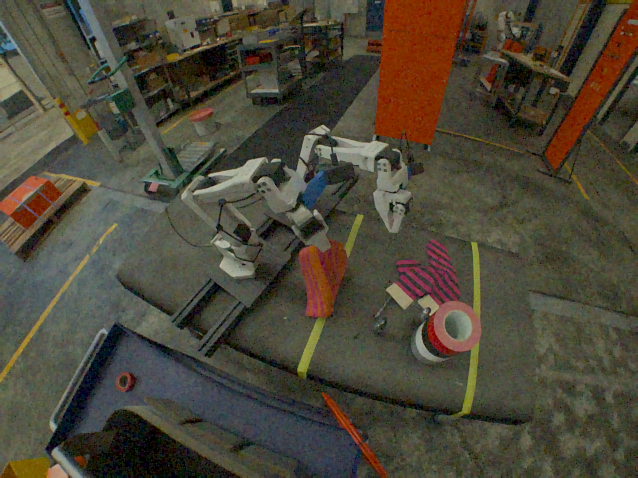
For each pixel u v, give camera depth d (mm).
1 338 1089
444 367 411
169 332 1214
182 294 543
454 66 5017
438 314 354
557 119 3113
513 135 2540
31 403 849
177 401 491
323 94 3290
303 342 469
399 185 393
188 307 488
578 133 1575
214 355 1139
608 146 2592
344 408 967
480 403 360
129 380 499
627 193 1814
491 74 3916
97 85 3437
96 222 1864
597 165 2180
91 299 1341
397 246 603
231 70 4198
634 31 860
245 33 3959
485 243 1495
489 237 1525
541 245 1447
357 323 485
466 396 372
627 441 602
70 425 405
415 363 425
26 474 511
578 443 671
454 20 1238
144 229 1748
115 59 1090
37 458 618
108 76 1032
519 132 2613
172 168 1927
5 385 884
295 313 509
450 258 569
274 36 2544
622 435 627
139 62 2452
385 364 430
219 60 3789
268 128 2627
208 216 375
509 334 433
